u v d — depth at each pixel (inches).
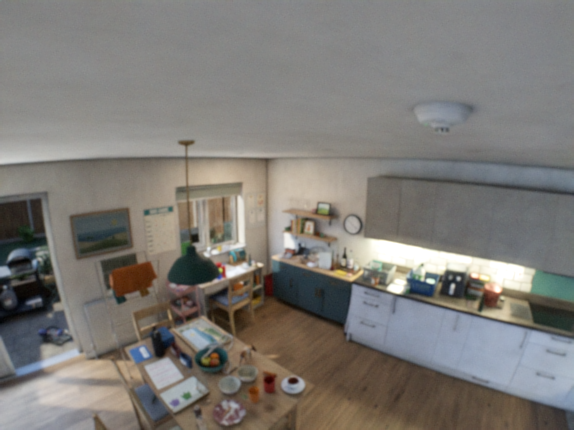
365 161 133.74
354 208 142.30
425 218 104.05
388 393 92.35
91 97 17.79
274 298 177.40
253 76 17.06
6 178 70.81
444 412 78.68
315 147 82.40
